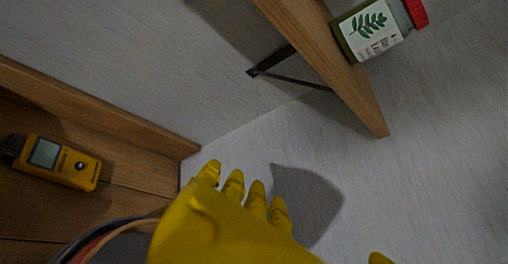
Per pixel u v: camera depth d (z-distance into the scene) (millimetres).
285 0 293
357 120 633
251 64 635
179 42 565
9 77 553
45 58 558
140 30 532
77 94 617
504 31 531
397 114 588
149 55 582
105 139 734
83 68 589
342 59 430
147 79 635
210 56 603
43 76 576
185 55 593
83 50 553
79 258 404
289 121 736
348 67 445
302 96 741
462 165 495
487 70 524
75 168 615
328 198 609
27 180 569
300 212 633
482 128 498
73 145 664
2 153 538
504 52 519
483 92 516
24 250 524
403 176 541
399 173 547
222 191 210
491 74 518
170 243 101
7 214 526
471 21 570
